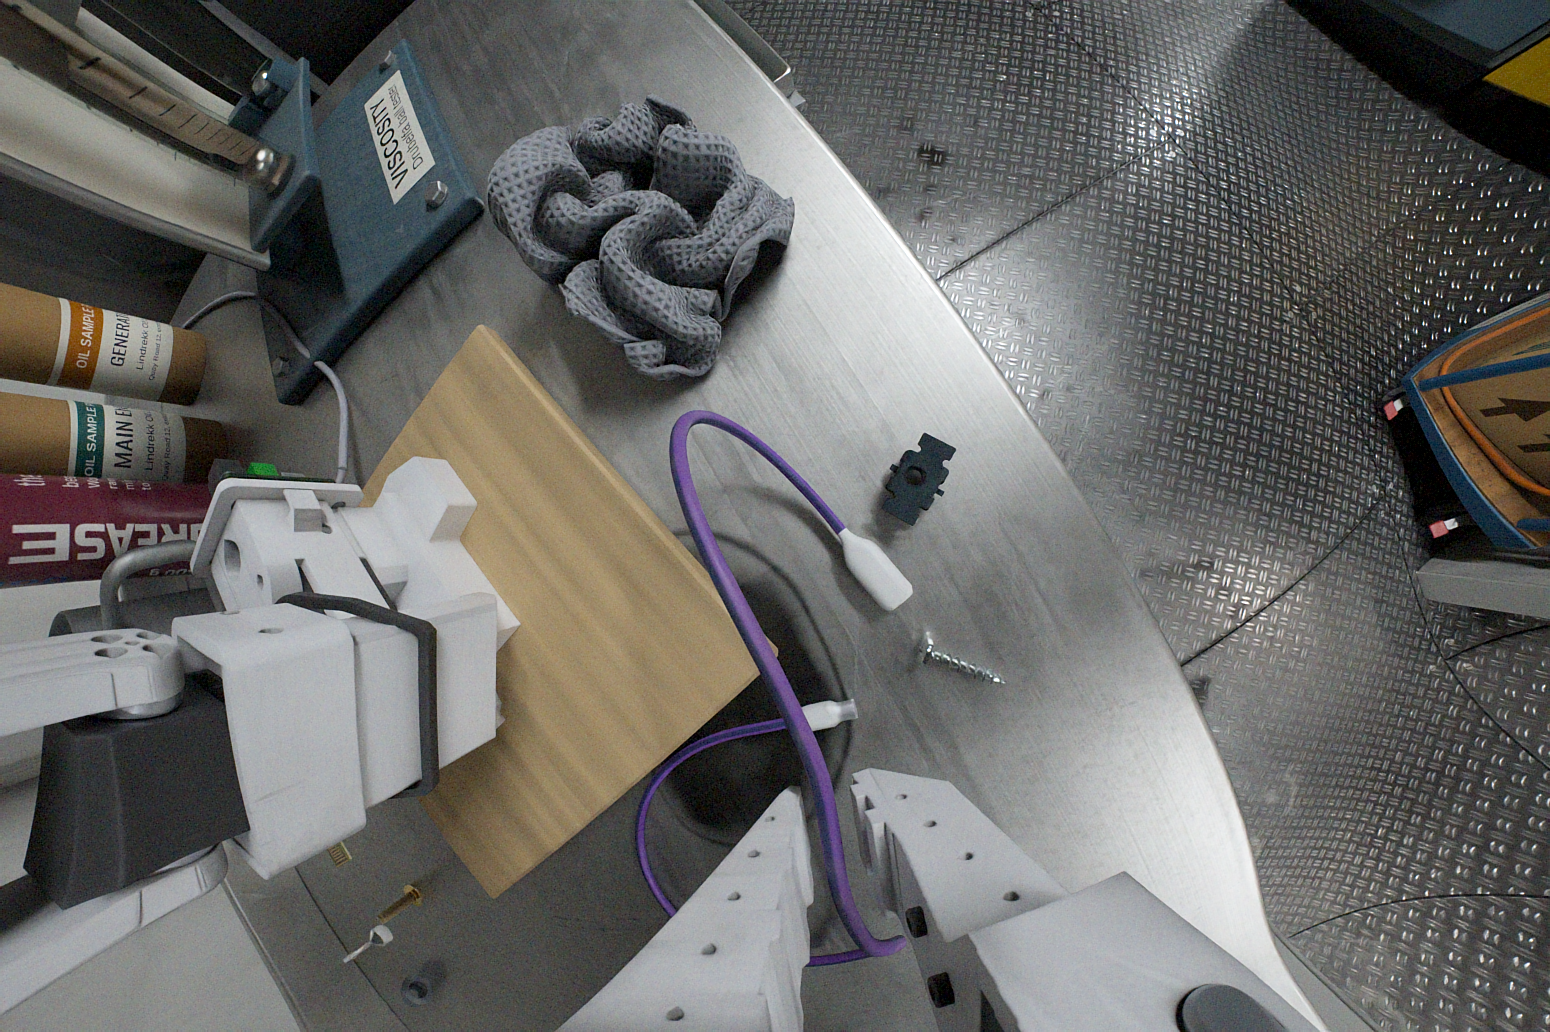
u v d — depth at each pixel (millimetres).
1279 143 796
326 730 88
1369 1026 323
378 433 219
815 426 168
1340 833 713
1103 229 926
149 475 206
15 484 119
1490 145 671
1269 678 817
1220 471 862
